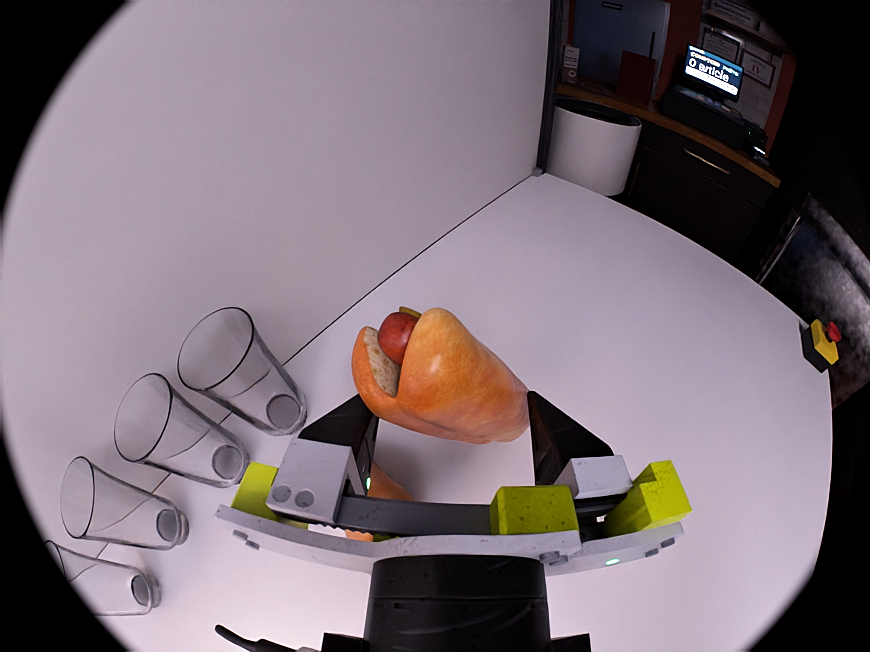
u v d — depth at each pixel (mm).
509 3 290
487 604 52
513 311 400
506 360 356
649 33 909
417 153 359
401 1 203
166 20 82
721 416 278
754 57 572
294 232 288
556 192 592
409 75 276
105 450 182
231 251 241
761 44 486
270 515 81
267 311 309
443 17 248
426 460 290
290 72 187
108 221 133
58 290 112
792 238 561
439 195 440
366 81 246
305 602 198
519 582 58
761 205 777
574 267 447
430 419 119
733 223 937
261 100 185
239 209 227
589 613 180
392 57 246
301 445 96
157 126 131
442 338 112
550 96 494
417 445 300
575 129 561
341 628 184
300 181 262
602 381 329
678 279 426
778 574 127
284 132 220
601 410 308
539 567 66
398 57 251
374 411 123
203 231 209
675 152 954
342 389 343
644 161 1092
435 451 296
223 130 176
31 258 82
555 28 376
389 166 338
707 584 163
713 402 292
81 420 152
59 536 112
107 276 149
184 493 256
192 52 116
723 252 1054
